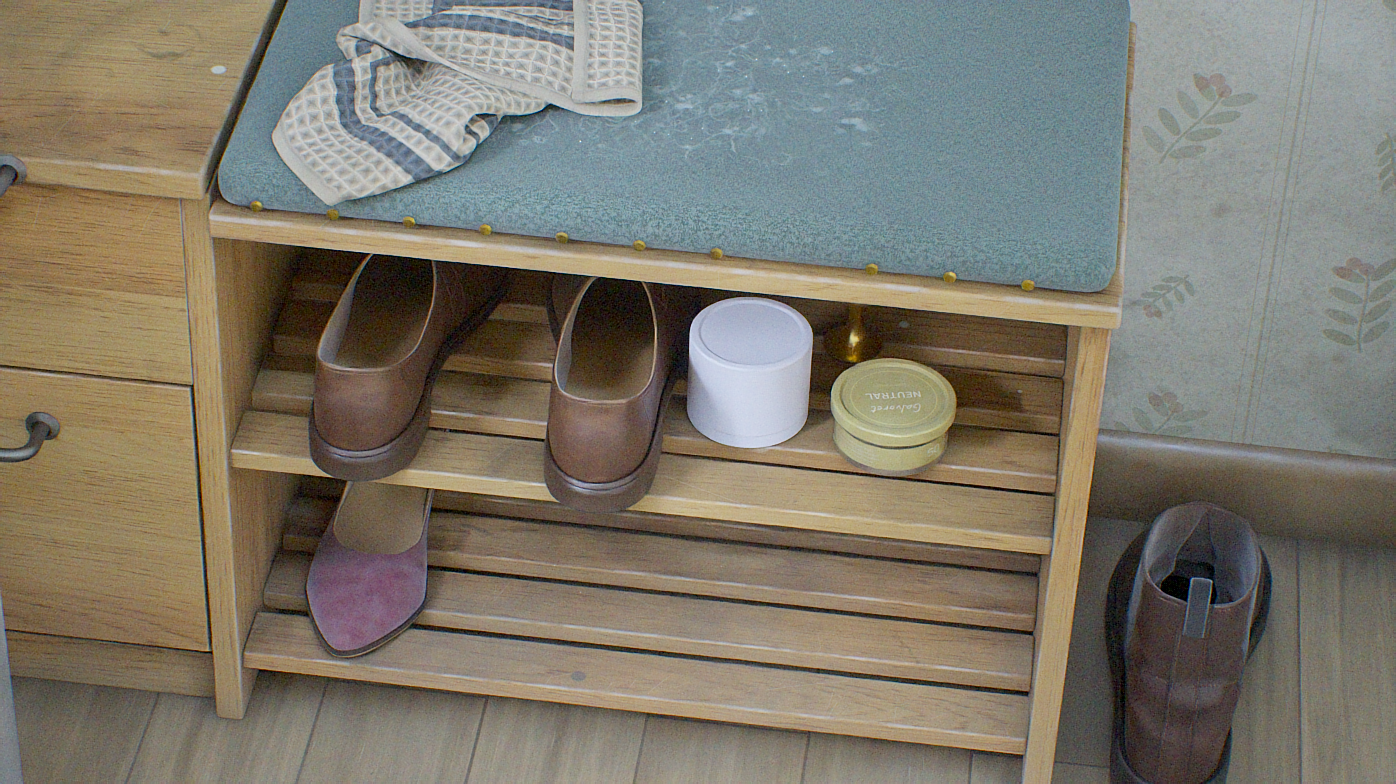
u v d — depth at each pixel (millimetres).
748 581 2357
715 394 2179
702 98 2102
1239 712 2353
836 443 2198
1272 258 2369
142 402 2155
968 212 2018
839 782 2287
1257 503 2481
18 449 2151
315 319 2288
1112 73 2142
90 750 2286
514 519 2483
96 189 2045
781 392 2176
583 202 2018
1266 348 2415
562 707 2334
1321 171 2321
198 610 2257
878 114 2095
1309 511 2480
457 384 2239
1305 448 2464
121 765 2276
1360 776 2308
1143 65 2288
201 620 2262
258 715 2318
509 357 2263
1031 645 2316
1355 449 2459
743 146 2063
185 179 2031
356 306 2272
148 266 2089
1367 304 2382
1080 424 2074
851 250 2008
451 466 2175
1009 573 2456
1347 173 2319
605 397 2194
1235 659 2200
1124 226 2071
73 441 2182
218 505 2199
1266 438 2463
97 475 2196
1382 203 2330
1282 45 2266
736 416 2182
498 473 2171
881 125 2086
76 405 2163
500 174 2032
